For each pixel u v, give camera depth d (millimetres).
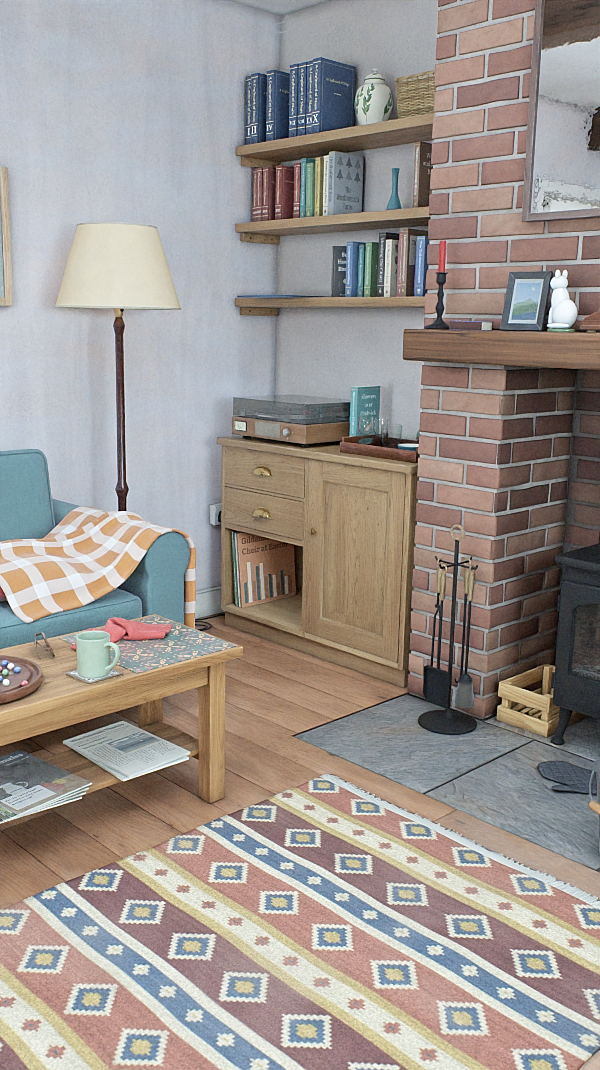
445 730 3131
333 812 2602
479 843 2471
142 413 3940
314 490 3689
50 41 3422
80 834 2477
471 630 3229
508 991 1914
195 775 2812
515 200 2911
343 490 3588
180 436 4089
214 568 4336
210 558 4310
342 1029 1802
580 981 1947
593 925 2131
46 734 3069
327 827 2524
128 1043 1757
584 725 3219
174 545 3083
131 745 2634
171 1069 1698
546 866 2371
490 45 2897
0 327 3466
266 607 4156
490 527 3122
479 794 2733
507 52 2861
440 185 3088
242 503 3999
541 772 2852
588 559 2900
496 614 3197
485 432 3088
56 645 2572
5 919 2112
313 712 3283
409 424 3880
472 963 1994
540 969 1981
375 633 3570
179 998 1876
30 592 2840
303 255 4175
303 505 3743
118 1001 1865
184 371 4049
